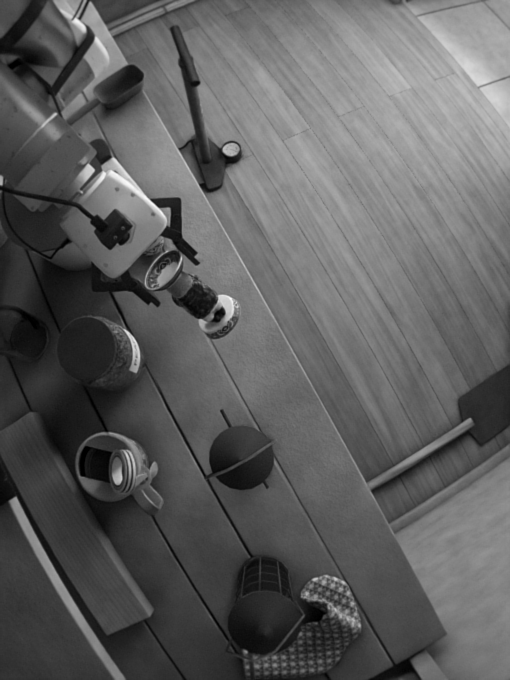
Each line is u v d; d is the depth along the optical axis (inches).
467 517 53.05
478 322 67.45
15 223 27.70
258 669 29.42
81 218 22.51
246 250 68.75
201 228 34.02
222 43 73.88
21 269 33.67
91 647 16.22
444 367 66.59
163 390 32.53
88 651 16.19
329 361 66.70
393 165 70.66
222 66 73.14
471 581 38.34
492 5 76.43
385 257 68.66
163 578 30.81
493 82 73.47
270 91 72.40
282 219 69.37
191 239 33.91
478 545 44.40
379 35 74.35
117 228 20.75
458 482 63.32
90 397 32.82
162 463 31.89
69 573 29.35
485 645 28.03
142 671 29.77
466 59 74.02
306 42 73.93
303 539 31.22
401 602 30.55
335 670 29.84
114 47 36.39
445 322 67.44
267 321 33.15
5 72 18.58
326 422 32.26
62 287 33.48
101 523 31.30
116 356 26.97
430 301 67.83
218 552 31.09
